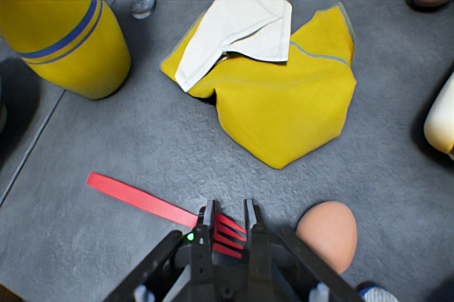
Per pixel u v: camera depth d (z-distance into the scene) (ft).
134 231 0.645
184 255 0.427
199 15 0.958
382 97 0.689
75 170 0.754
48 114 0.872
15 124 0.875
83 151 0.779
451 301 0.481
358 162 0.625
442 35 0.741
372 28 0.795
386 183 0.594
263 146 0.625
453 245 0.521
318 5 0.876
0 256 0.676
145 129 0.775
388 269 0.522
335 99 0.623
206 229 0.449
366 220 0.567
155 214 0.655
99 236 0.655
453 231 0.531
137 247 0.626
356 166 0.622
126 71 0.856
